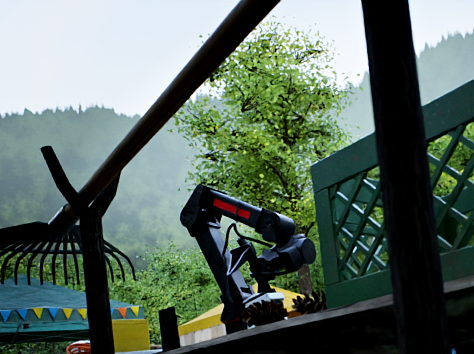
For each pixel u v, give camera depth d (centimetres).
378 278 61.7
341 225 65.8
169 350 112.7
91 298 85.1
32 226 98.8
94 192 84.0
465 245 87.3
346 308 61.4
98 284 85.5
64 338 1113.9
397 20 34.7
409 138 34.4
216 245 131.5
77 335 1131.3
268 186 1835.5
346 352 63.2
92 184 82.0
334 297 66.9
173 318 111.3
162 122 64.5
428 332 33.8
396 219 34.3
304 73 1661.7
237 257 115.8
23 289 893.6
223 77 1644.4
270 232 121.9
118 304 920.1
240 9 47.7
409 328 34.1
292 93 1748.1
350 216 72.3
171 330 111.8
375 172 1732.0
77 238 109.8
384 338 58.6
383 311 57.2
